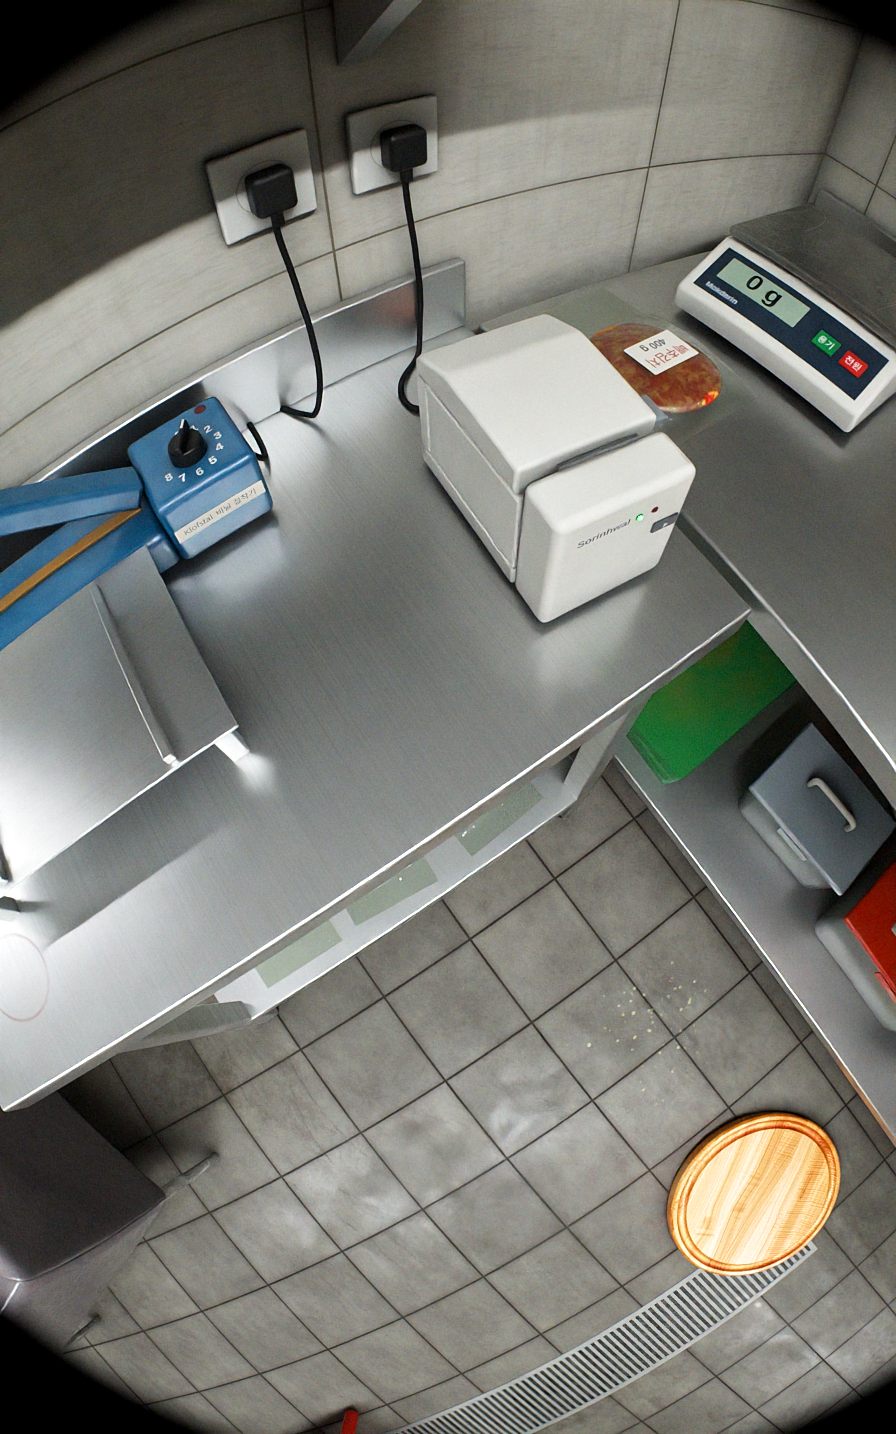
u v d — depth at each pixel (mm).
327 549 570
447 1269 1023
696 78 494
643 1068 1186
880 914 943
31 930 446
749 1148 1088
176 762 445
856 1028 1026
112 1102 1104
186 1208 1034
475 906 1293
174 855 476
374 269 559
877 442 649
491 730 518
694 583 569
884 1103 971
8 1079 399
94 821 427
